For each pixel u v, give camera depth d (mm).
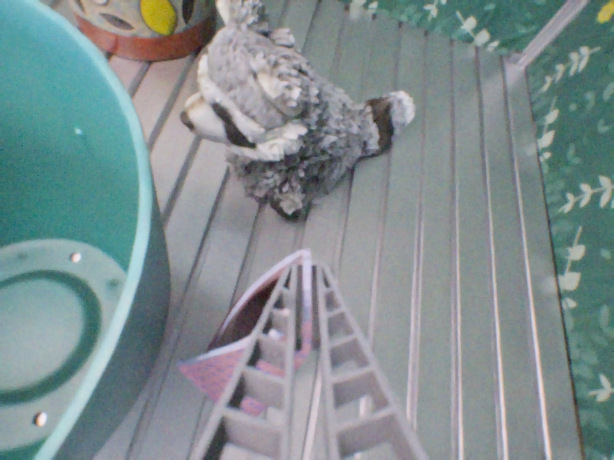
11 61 207
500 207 480
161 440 296
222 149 429
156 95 443
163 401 308
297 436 318
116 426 187
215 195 401
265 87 230
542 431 368
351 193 440
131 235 317
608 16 475
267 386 70
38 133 261
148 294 143
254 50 240
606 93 447
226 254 375
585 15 518
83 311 312
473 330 396
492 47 625
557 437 365
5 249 329
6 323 296
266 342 79
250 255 392
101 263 341
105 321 320
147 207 133
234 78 243
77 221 333
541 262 455
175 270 357
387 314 383
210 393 297
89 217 328
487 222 472
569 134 492
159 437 297
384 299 390
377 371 71
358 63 544
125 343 123
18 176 297
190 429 304
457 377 373
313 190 400
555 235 472
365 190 446
